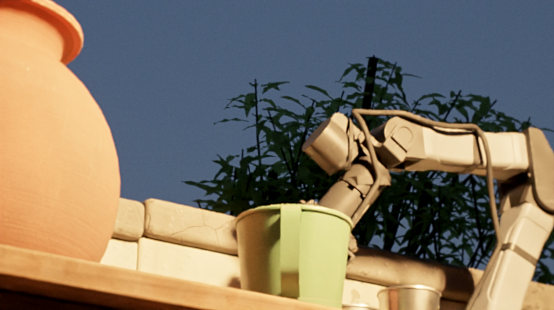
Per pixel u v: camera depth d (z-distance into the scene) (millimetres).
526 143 2080
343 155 1932
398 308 1599
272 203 4911
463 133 2045
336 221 1427
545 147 2082
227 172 4869
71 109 1410
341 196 1930
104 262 1948
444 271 2254
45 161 1360
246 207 4774
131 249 1977
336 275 1418
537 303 2345
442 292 2246
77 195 1388
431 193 4985
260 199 4817
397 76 5143
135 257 1977
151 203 1996
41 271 1153
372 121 5153
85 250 1418
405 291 1601
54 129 1378
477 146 2049
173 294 1215
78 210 1391
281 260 1353
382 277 2185
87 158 1405
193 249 2031
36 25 1485
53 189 1365
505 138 2075
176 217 2009
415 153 1982
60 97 1406
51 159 1366
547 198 2055
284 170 5409
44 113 1377
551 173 2073
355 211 1933
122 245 1971
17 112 1359
